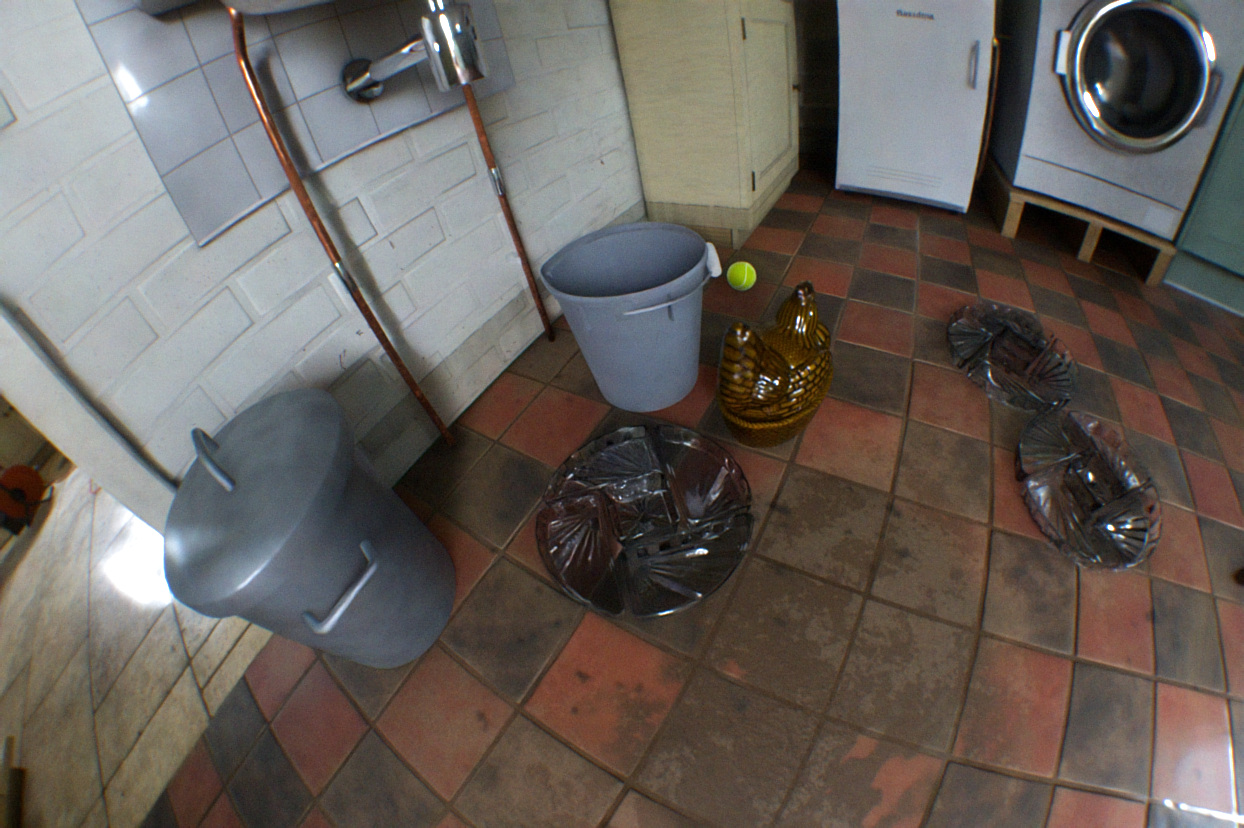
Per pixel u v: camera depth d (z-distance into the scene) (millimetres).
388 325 619
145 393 315
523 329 895
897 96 922
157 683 424
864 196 1261
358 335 577
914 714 342
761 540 536
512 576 555
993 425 574
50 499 989
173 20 190
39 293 176
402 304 631
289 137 382
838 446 614
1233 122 322
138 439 314
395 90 478
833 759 334
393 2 404
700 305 638
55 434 209
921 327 764
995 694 324
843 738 348
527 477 674
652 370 648
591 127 875
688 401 732
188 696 417
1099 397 548
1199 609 253
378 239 561
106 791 247
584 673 452
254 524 269
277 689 445
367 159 497
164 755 328
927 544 477
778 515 556
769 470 608
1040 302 759
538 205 821
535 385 830
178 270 322
